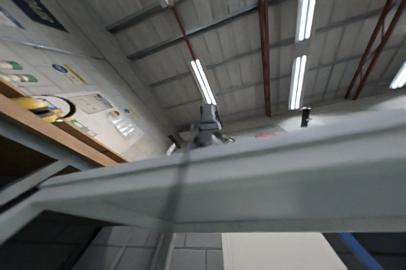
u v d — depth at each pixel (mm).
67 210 237
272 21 1646
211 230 429
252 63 2017
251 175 113
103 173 198
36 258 596
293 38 1701
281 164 113
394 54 1886
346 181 184
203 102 2580
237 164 131
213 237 860
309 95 2408
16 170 535
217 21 1596
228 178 118
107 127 1166
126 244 977
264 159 126
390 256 589
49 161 472
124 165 201
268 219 394
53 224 681
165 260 391
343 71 2081
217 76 2175
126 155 1286
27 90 769
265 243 485
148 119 1888
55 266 639
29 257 580
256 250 474
